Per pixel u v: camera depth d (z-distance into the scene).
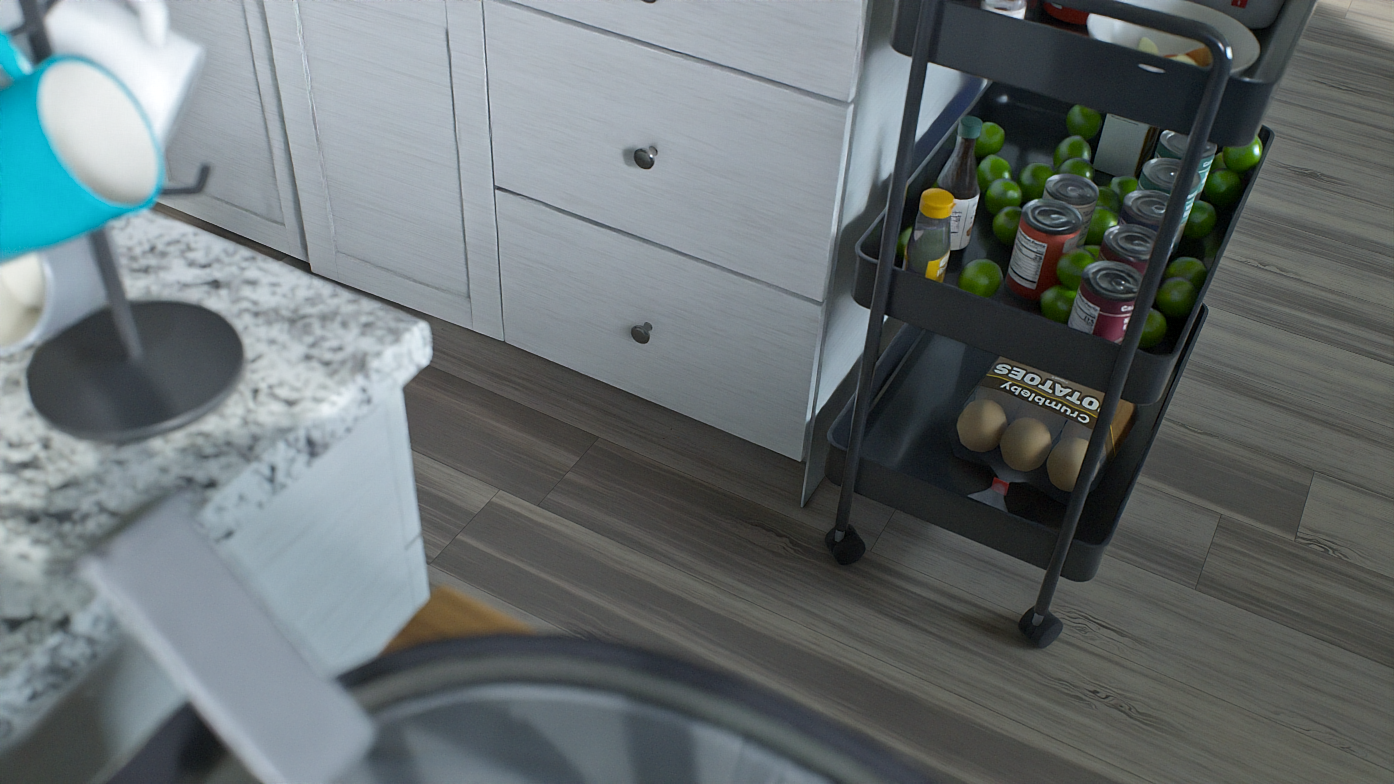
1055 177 1.772
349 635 0.975
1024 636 1.892
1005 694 1.817
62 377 0.833
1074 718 1.792
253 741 0.376
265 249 2.498
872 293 1.686
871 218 1.828
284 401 0.846
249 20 2.009
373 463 0.922
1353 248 2.657
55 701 0.722
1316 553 2.036
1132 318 1.501
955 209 1.736
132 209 0.682
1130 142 1.926
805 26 1.552
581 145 1.827
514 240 2.001
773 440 1.976
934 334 2.187
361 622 0.984
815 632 1.882
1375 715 1.817
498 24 1.776
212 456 0.807
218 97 2.162
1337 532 2.071
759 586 1.940
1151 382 1.564
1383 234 2.699
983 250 1.813
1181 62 1.330
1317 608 1.955
